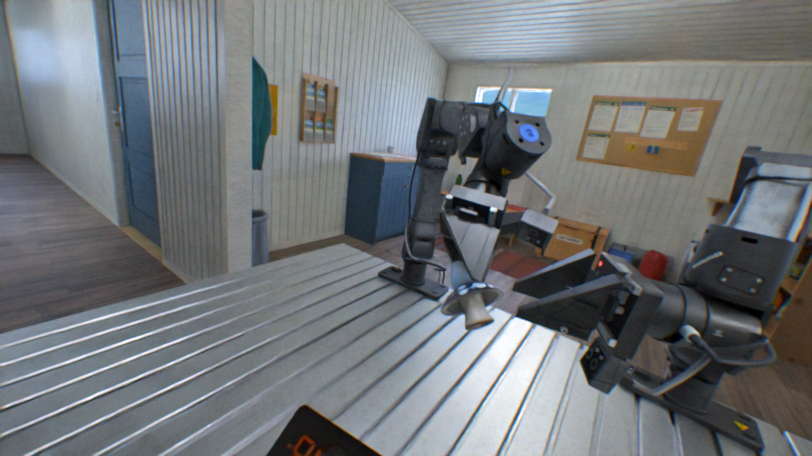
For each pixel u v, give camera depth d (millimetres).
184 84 1782
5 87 5063
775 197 392
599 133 3492
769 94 2751
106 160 2876
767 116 2776
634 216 3429
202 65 1636
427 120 689
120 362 483
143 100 2389
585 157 3602
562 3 2621
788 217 375
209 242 1890
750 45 2586
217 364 504
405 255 809
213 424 409
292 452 338
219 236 1804
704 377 514
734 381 1916
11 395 410
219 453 374
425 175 751
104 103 2665
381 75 3407
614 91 3372
